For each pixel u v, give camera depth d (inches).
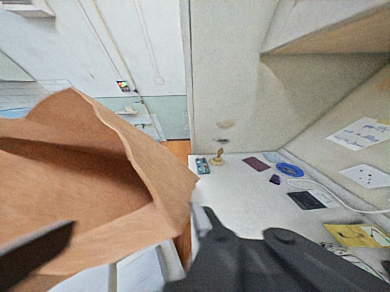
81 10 30.18
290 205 13.77
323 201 13.22
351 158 13.39
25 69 41.28
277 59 9.73
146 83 47.64
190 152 69.41
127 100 53.99
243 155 23.52
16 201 4.17
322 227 11.62
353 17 4.23
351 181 13.57
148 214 4.04
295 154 20.58
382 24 4.71
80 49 37.25
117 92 50.38
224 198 14.83
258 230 11.52
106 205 6.59
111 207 6.74
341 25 4.85
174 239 30.52
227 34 8.22
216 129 17.32
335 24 4.73
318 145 16.73
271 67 10.25
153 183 2.17
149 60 40.76
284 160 21.18
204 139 19.45
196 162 20.65
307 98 13.29
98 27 33.22
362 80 11.72
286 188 15.97
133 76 45.06
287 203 14.00
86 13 30.88
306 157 18.65
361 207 12.66
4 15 30.49
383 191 11.33
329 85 12.02
